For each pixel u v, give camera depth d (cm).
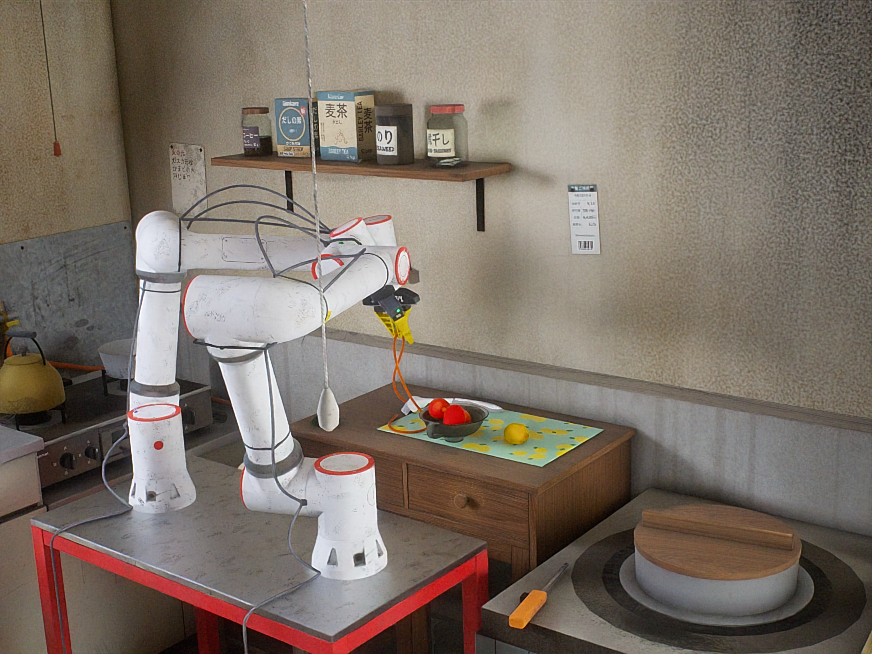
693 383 266.5
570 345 284.0
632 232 267.3
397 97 298.6
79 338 361.4
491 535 256.4
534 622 218.6
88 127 354.7
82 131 353.1
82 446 303.7
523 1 270.8
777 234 247.0
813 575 233.0
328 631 209.7
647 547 226.6
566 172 274.1
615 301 273.9
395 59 296.3
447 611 275.5
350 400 304.5
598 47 262.1
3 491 279.4
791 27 235.8
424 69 291.7
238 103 332.5
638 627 215.6
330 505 227.3
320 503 228.0
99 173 359.9
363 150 296.6
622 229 268.6
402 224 306.8
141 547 246.1
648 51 255.2
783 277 248.4
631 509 266.7
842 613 218.1
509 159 282.6
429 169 276.2
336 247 245.0
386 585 226.0
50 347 353.4
